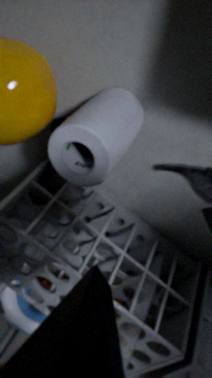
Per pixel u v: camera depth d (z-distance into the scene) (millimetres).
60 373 56
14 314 402
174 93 238
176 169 264
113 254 336
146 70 236
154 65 232
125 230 311
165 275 325
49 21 242
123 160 285
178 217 297
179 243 314
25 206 361
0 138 236
